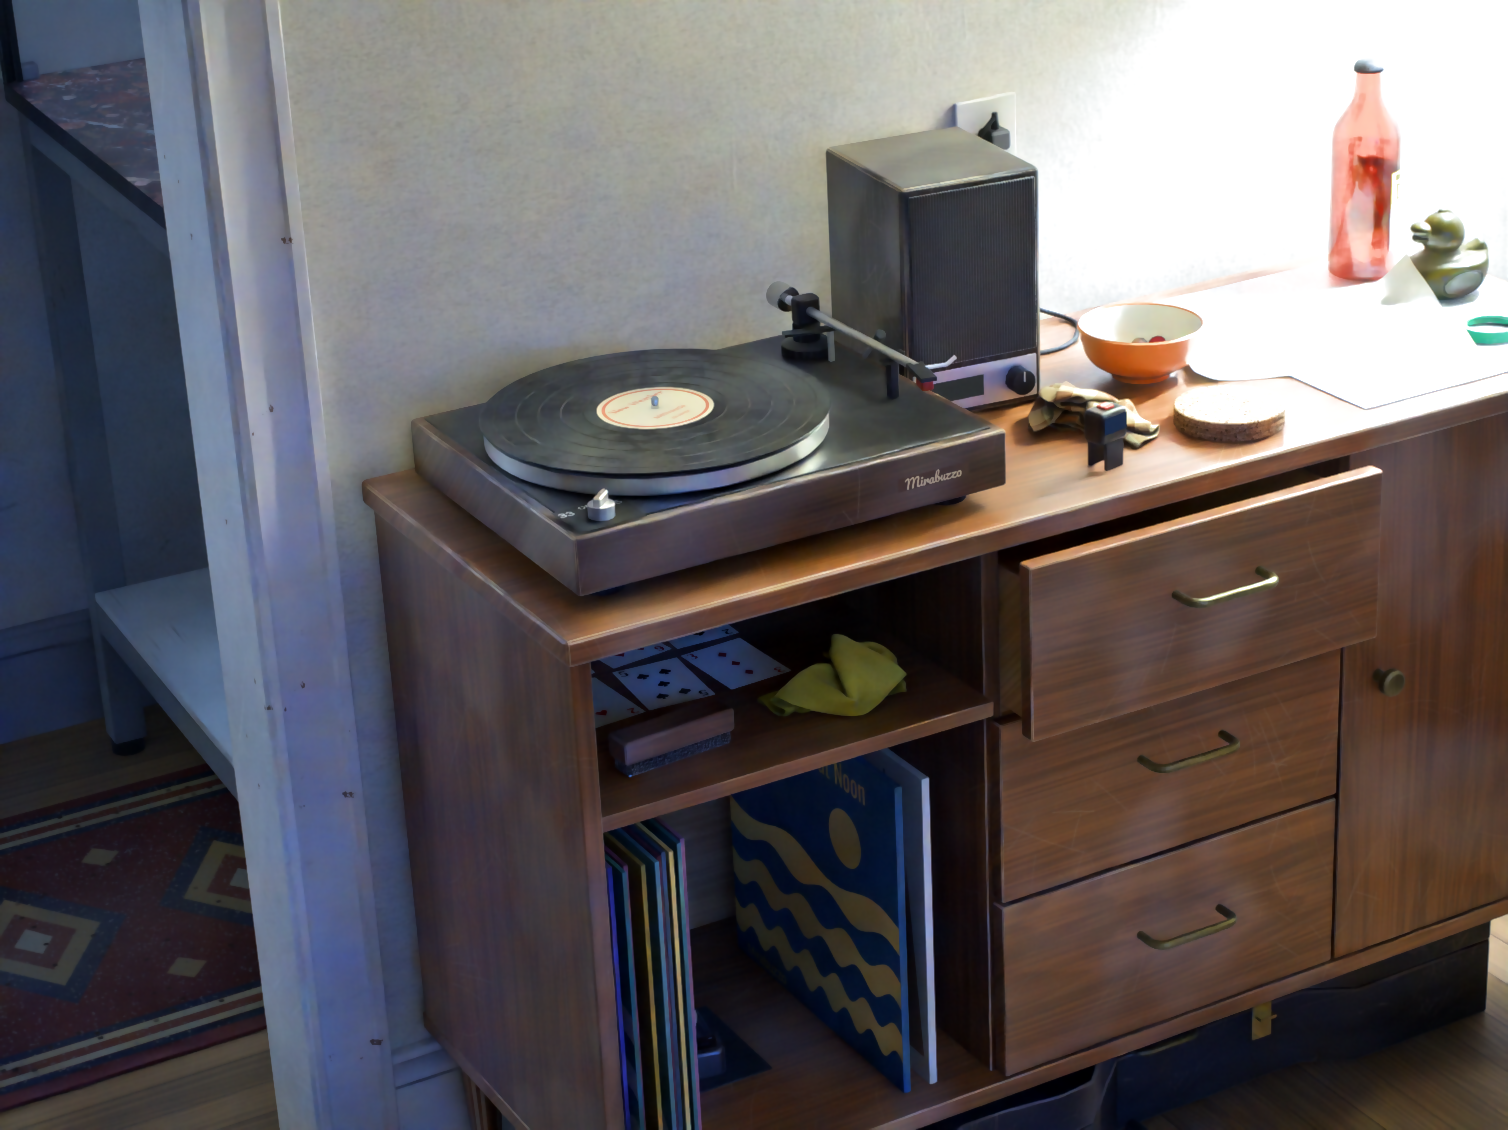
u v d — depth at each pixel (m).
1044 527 2.653
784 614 2.898
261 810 2.951
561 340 2.885
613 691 2.763
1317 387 2.892
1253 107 3.194
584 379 2.741
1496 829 3.078
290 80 2.671
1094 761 2.787
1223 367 2.955
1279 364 2.950
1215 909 2.923
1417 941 3.074
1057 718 2.682
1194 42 3.130
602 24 2.799
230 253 2.681
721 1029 2.961
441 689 2.757
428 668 2.775
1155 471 2.725
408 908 3.009
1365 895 3.017
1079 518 2.669
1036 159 3.082
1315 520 2.753
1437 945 3.224
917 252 2.786
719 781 2.596
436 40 2.725
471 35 2.740
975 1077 2.869
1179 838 2.870
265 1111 3.241
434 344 2.822
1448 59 3.301
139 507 4.067
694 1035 2.737
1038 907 2.812
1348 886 3.001
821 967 2.943
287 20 2.652
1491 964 3.395
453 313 2.821
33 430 3.960
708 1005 3.006
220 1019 3.401
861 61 2.945
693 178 2.897
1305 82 3.216
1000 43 3.016
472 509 2.658
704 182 2.905
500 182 2.801
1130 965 2.893
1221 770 2.867
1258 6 3.154
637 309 2.914
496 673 2.628
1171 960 2.917
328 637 2.852
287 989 3.016
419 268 2.790
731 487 2.556
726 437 2.596
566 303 2.875
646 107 2.849
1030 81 3.048
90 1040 3.374
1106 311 2.977
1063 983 2.858
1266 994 2.993
